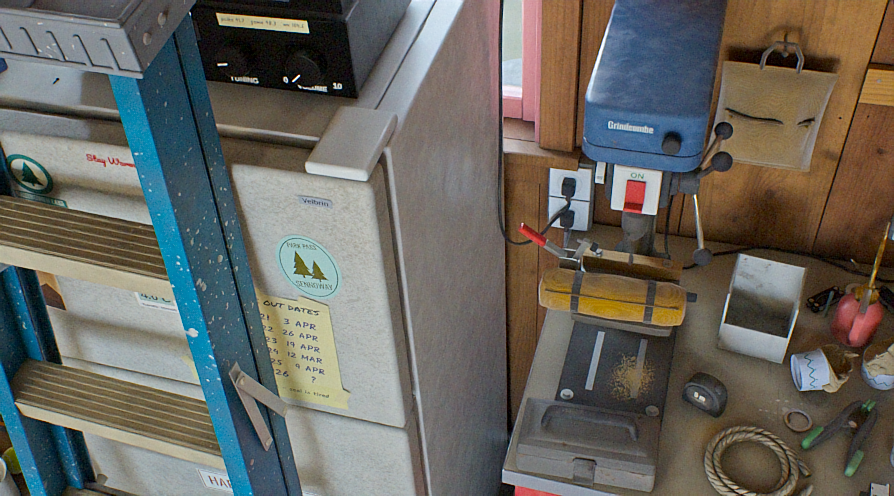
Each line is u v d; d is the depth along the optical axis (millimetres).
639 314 1567
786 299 1797
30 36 977
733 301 1853
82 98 1319
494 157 1833
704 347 1806
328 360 1426
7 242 1220
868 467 1603
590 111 1333
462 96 1514
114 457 1882
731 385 1740
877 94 1645
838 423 1641
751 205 1916
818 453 1628
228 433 1296
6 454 2301
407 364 1454
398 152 1236
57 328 1595
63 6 957
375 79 1305
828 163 1795
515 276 2263
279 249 1277
